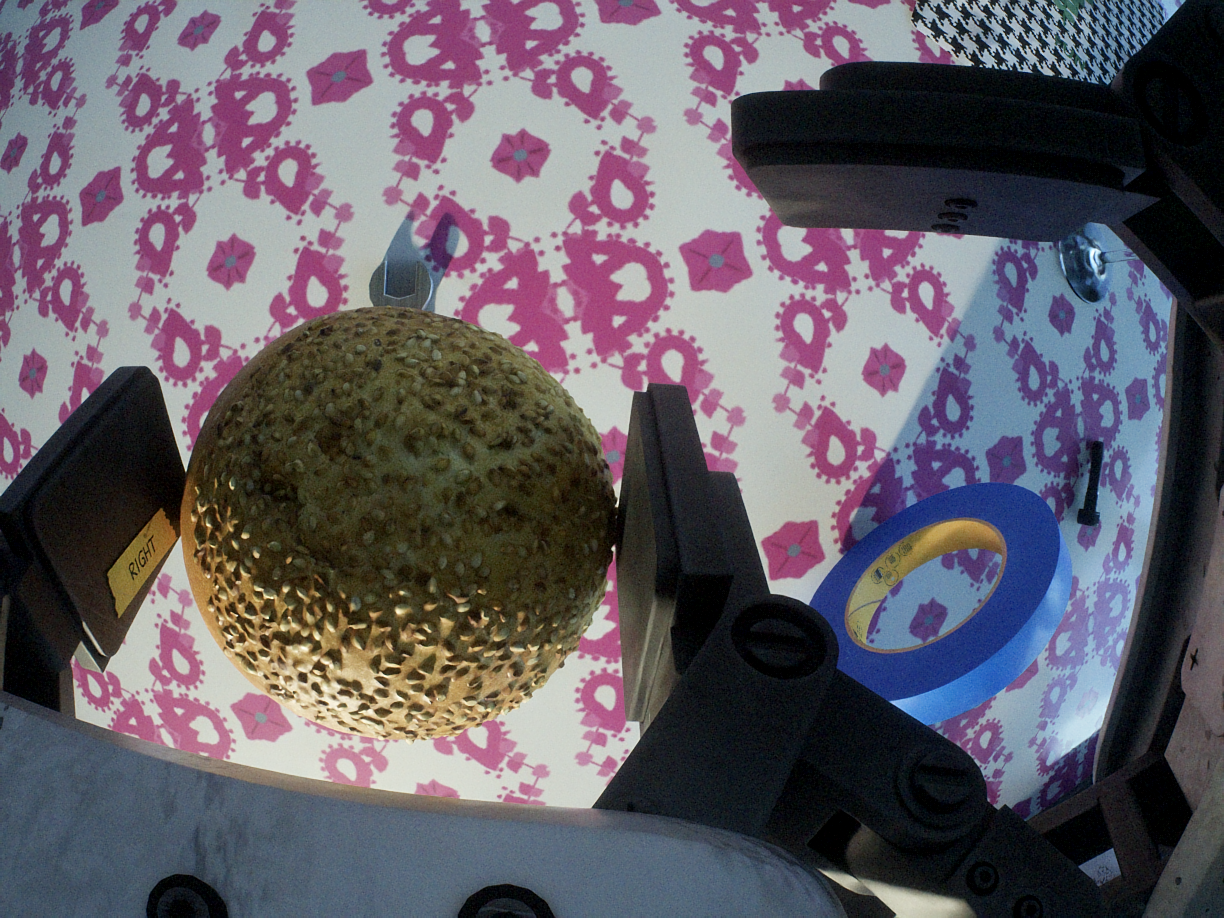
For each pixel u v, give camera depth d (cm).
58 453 6.3
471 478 8.2
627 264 28.3
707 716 5.1
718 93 27.6
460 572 8.0
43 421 24.3
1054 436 33.4
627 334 28.7
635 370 29.0
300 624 7.8
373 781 29.9
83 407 7.1
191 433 26.1
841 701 5.9
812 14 27.6
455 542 8.1
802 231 29.2
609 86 26.8
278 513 7.9
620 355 28.8
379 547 7.9
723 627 5.9
